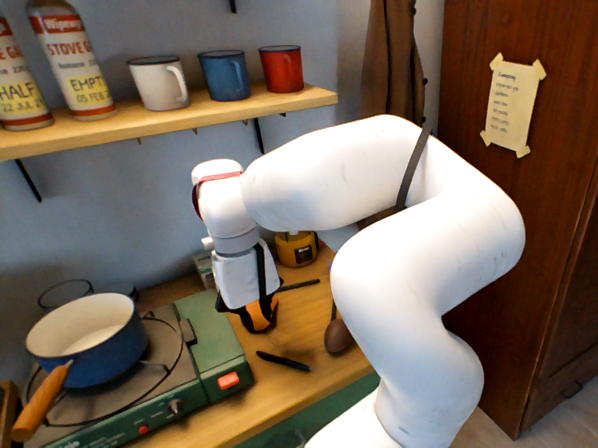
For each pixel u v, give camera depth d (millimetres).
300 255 1064
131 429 653
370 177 325
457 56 1157
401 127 350
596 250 1121
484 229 290
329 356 824
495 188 318
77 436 606
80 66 640
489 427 1625
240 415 713
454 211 289
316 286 1021
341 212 323
